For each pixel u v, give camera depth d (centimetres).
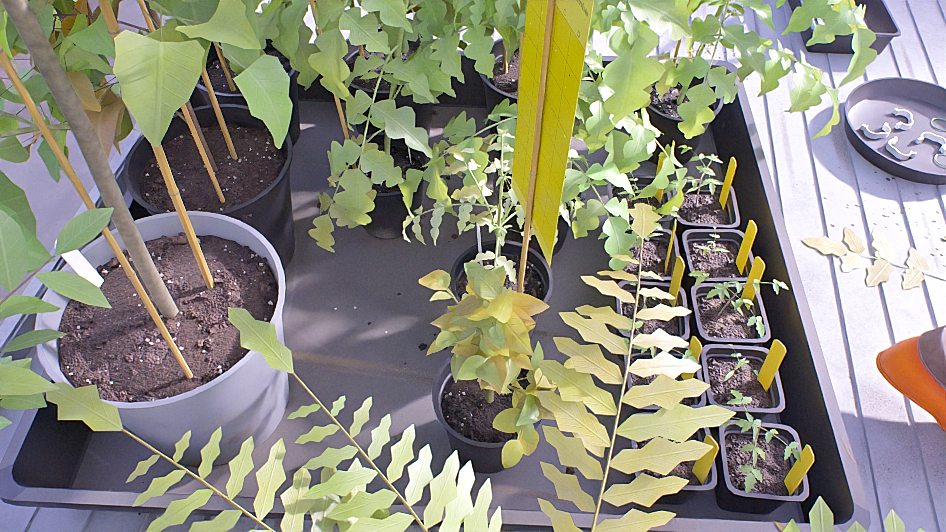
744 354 91.0
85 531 84.1
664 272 99.5
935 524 86.0
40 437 82.1
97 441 90.1
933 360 84.0
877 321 103.3
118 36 40.7
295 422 92.0
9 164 226.7
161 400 69.4
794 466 78.6
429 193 91.0
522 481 87.7
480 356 68.1
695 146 118.9
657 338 58.4
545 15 50.5
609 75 77.8
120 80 40.8
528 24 54.0
